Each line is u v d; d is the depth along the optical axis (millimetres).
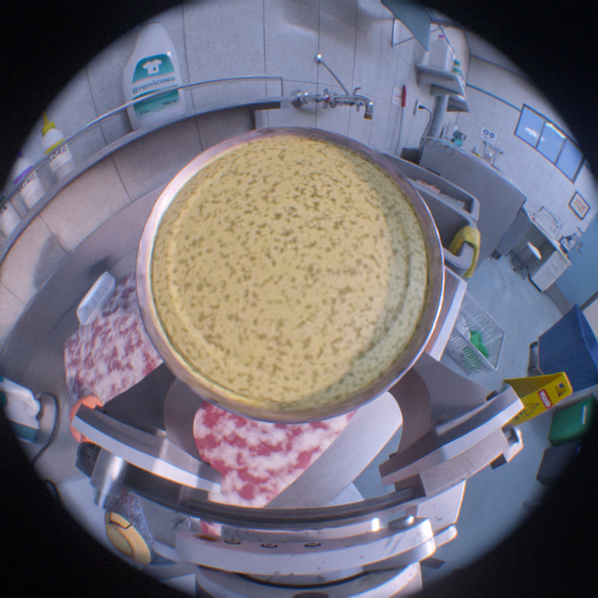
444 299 261
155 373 59
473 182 721
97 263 272
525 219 1063
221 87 234
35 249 122
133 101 104
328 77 347
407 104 654
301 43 208
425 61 397
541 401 433
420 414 52
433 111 882
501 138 1037
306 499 126
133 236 320
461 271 322
